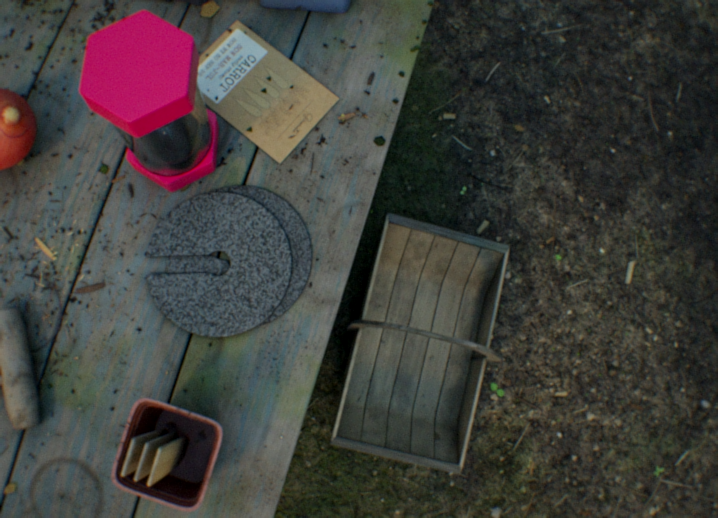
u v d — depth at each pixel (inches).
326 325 21.68
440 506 50.37
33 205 21.49
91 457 20.12
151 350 20.97
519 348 53.39
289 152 22.62
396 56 23.79
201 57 23.01
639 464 52.28
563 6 60.18
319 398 51.09
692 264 56.14
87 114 22.29
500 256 50.77
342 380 51.51
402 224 49.87
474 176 55.75
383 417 49.52
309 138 22.86
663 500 51.87
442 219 54.81
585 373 53.36
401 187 54.98
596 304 54.64
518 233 55.18
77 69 22.57
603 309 54.56
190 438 20.45
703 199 57.68
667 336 54.59
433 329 52.09
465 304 52.72
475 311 52.69
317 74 23.36
